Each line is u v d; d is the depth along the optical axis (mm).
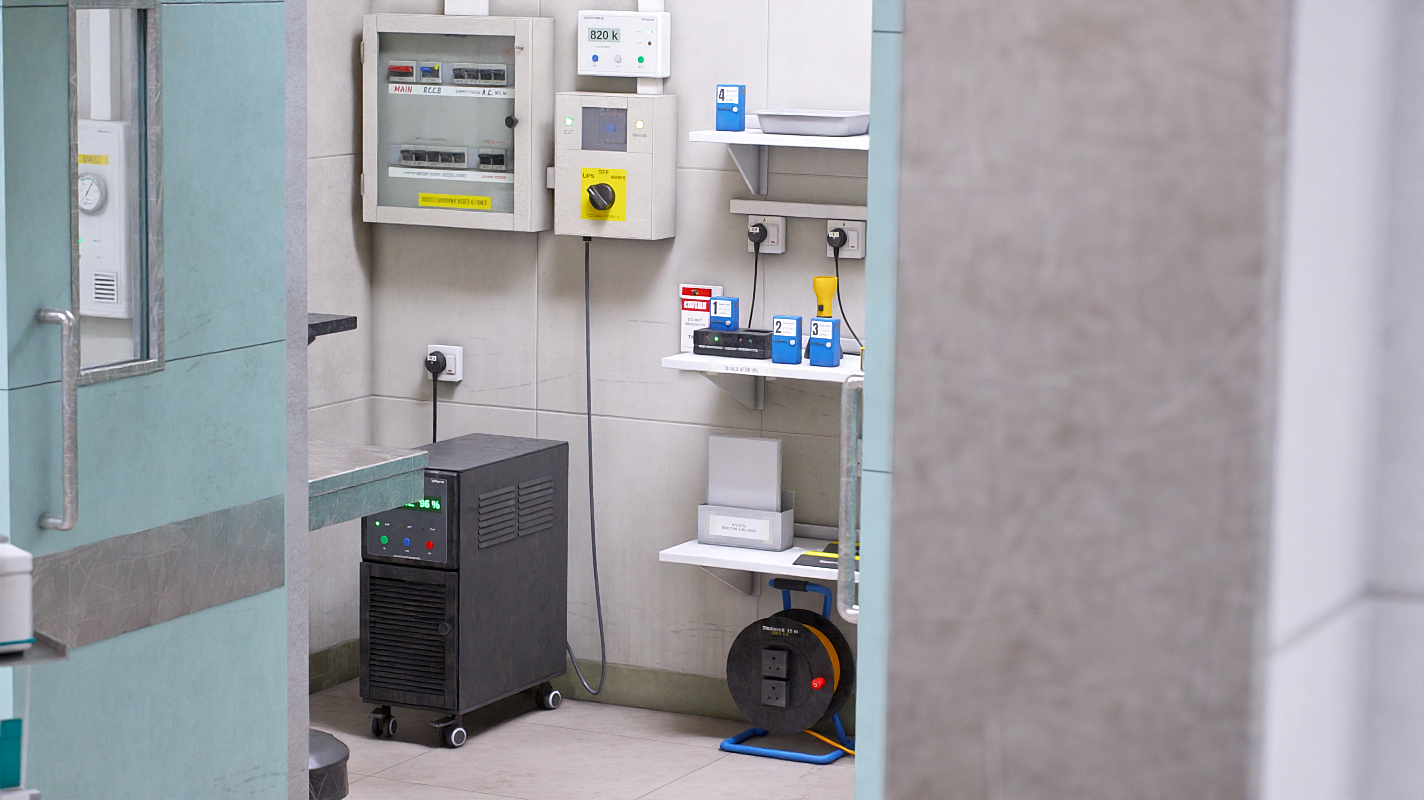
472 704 7415
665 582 7744
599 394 7763
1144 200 1025
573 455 7815
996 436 1058
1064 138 1035
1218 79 1010
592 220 7577
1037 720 1063
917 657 1080
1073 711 1057
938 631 1075
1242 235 1012
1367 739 1170
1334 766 1138
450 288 7912
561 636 7771
